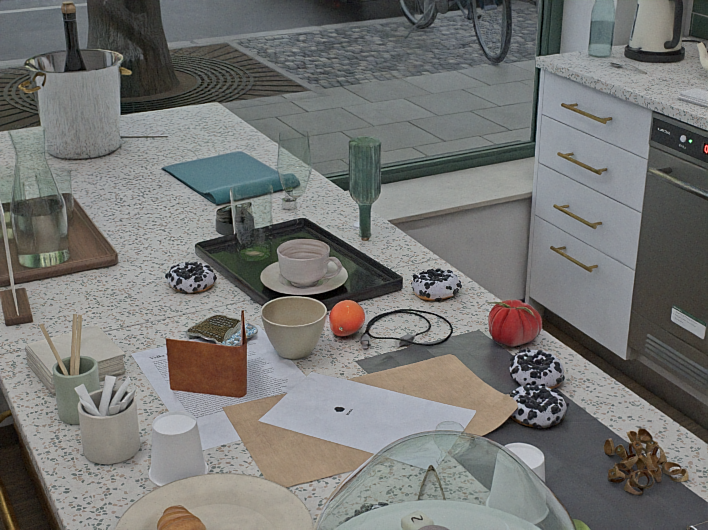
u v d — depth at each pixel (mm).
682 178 2918
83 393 1417
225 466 1408
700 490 1357
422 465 1405
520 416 1480
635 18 3329
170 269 1896
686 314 3006
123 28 6294
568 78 3260
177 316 1794
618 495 1346
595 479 1375
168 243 2069
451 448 1441
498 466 1291
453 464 1410
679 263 2993
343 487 1366
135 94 6385
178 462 1356
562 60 3342
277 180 2320
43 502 2779
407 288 1886
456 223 3520
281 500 1313
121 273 1947
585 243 3376
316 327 1627
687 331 3016
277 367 1639
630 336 3251
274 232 2096
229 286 1896
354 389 1575
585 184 3317
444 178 3705
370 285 1881
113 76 2476
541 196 3536
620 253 3231
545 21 3730
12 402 1553
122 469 1403
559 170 3422
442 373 1612
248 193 2276
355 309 1715
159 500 1315
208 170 2416
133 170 2445
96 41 6362
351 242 2069
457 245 3556
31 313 1772
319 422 1497
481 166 3815
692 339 3004
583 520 1301
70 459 1424
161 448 1352
